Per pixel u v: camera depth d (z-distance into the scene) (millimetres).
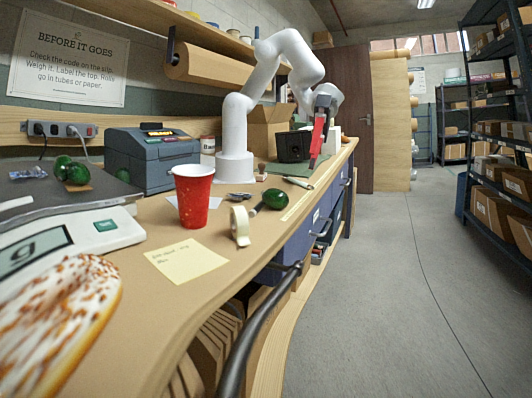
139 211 383
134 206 347
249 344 150
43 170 324
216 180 630
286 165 846
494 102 3067
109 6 704
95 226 235
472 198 1257
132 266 204
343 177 1043
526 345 704
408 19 4141
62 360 110
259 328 166
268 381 466
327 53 3099
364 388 555
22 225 188
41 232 184
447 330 684
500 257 986
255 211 408
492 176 1054
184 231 330
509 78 1306
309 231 533
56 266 146
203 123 1197
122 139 536
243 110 688
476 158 1304
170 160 533
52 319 115
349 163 1666
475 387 600
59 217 217
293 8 2884
